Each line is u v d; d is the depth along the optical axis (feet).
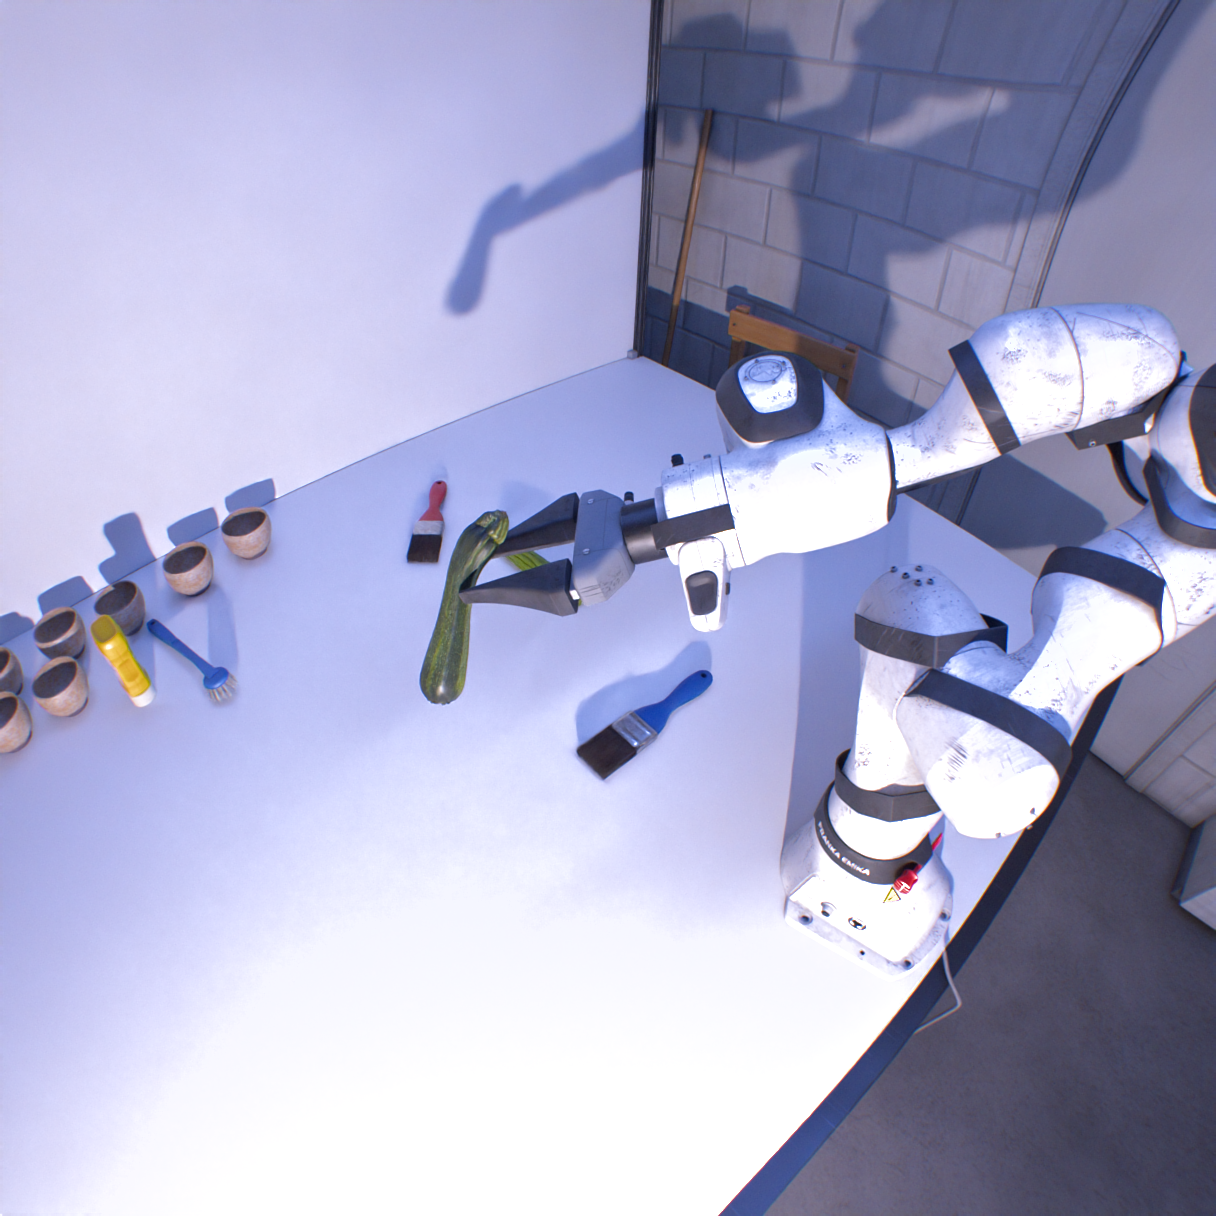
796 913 2.361
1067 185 3.981
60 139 2.271
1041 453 5.257
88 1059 1.837
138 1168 1.654
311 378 3.816
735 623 3.443
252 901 2.329
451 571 1.923
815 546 1.687
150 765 2.712
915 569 1.853
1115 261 4.017
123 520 3.405
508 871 2.505
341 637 3.306
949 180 4.645
